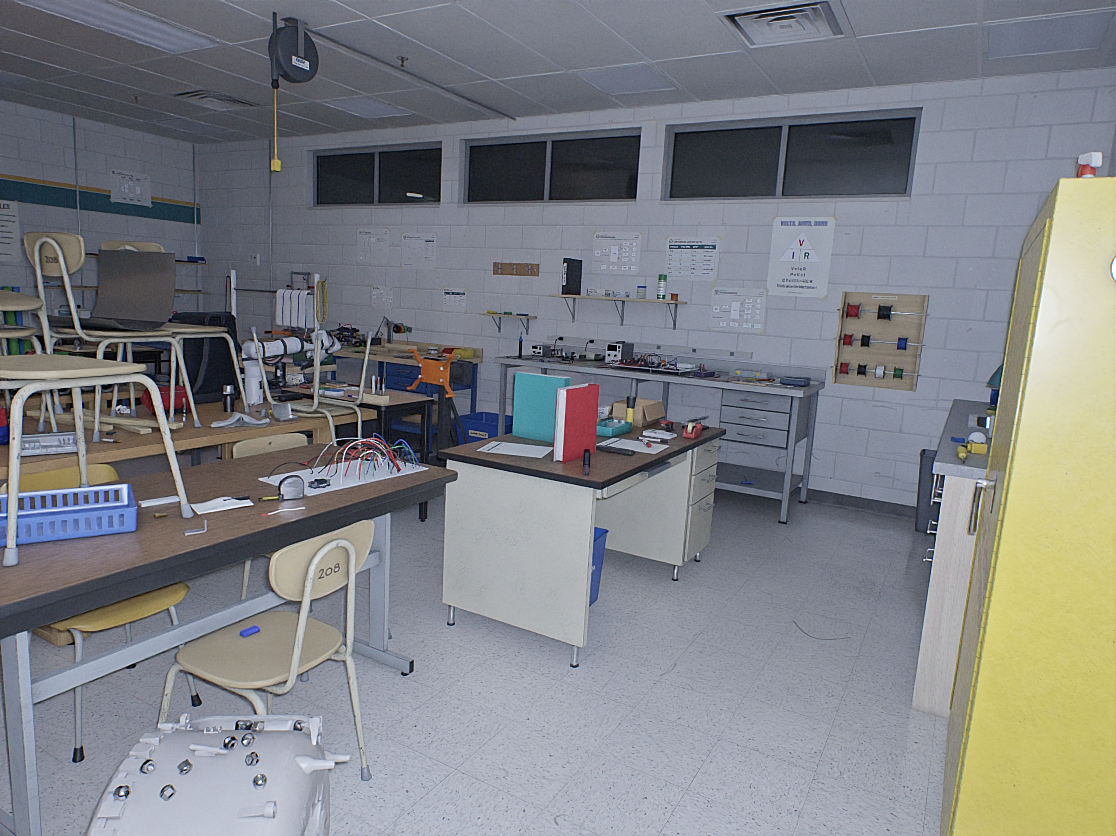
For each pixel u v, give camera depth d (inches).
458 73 199.71
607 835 75.20
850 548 171.76
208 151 326.78
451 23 162.71
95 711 91.39
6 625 57.21
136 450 109.29
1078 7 136.34
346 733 89.82
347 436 227.88
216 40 182.67
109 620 82.92
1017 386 60.05
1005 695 55.08
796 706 101.78
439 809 77.58
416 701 97.67
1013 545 53.67
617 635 120.28
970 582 91.70
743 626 126.39
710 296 219.44
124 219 305.87
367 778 81.31
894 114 192.30
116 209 302.55
